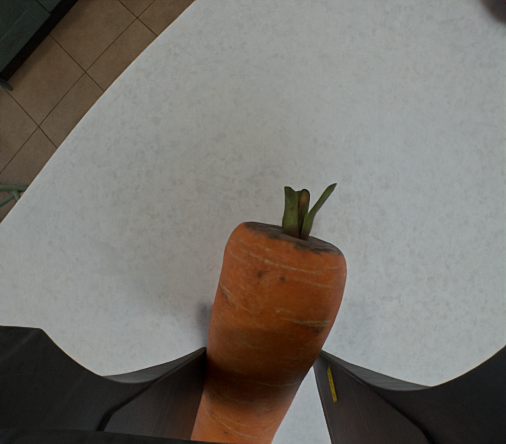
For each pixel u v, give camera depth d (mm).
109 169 152
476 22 137
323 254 94
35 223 156
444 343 145
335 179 145
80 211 154
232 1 144
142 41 1054
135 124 150
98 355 157
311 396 150
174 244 151
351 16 141
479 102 139
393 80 141
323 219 147
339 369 84
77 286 156
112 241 153
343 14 141
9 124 1101
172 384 77
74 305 157
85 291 156
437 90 140
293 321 91
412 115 141
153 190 151
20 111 1096
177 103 149
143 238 152
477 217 141
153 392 64
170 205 151
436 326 145
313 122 145
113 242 153
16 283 159
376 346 147
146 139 150
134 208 152
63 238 155
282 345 92
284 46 144
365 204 145
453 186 141
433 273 144
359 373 74
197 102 148
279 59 144
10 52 958
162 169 150
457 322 144
